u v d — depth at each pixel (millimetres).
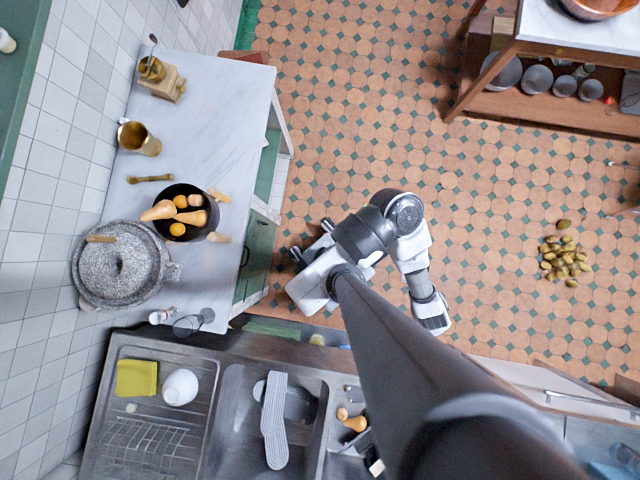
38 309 932
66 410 1116
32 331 925
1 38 643
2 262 806
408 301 1968
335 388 1061
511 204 2012
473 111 2063
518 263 1981
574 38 1196
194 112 1143
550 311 1956
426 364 94
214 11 1682
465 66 1880
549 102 1858
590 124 1845
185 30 1441
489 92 1866
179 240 930
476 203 2014
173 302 1088
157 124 1140
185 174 1124
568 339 1942
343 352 1317
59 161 915
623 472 1007
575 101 1857
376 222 559
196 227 991
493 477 54
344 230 566
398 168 2037
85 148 998
